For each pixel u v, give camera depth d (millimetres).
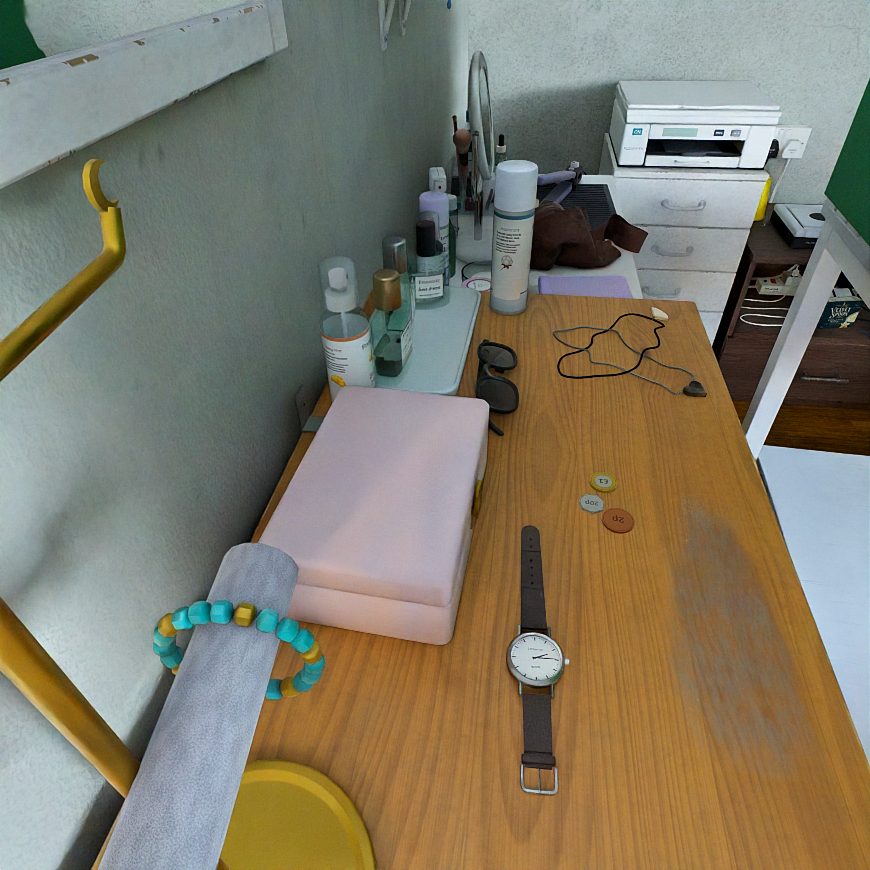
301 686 240
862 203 962
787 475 1392
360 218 785
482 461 488
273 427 552
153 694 389
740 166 1557
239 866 306
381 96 842
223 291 438
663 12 1680
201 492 430
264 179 491
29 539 277
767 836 317
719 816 324
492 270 722
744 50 1708
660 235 1675
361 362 526
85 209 295
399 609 383
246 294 476
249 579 231
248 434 500
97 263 166
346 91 685
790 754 347
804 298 1180
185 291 389
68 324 290
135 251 335
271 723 368
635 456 542
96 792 340
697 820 323
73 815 322
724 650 397
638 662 392
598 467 532
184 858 166
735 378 1892
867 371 1809
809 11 1632
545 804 331
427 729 363
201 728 189
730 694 375
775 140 1794
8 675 139
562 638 407
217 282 429
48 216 272
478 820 325
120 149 317
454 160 1700
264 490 543
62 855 316
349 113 703
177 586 408
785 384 1308
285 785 335
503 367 609
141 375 350
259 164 480
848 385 1849
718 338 1885
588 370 647
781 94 1763
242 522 502
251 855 310
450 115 1546
